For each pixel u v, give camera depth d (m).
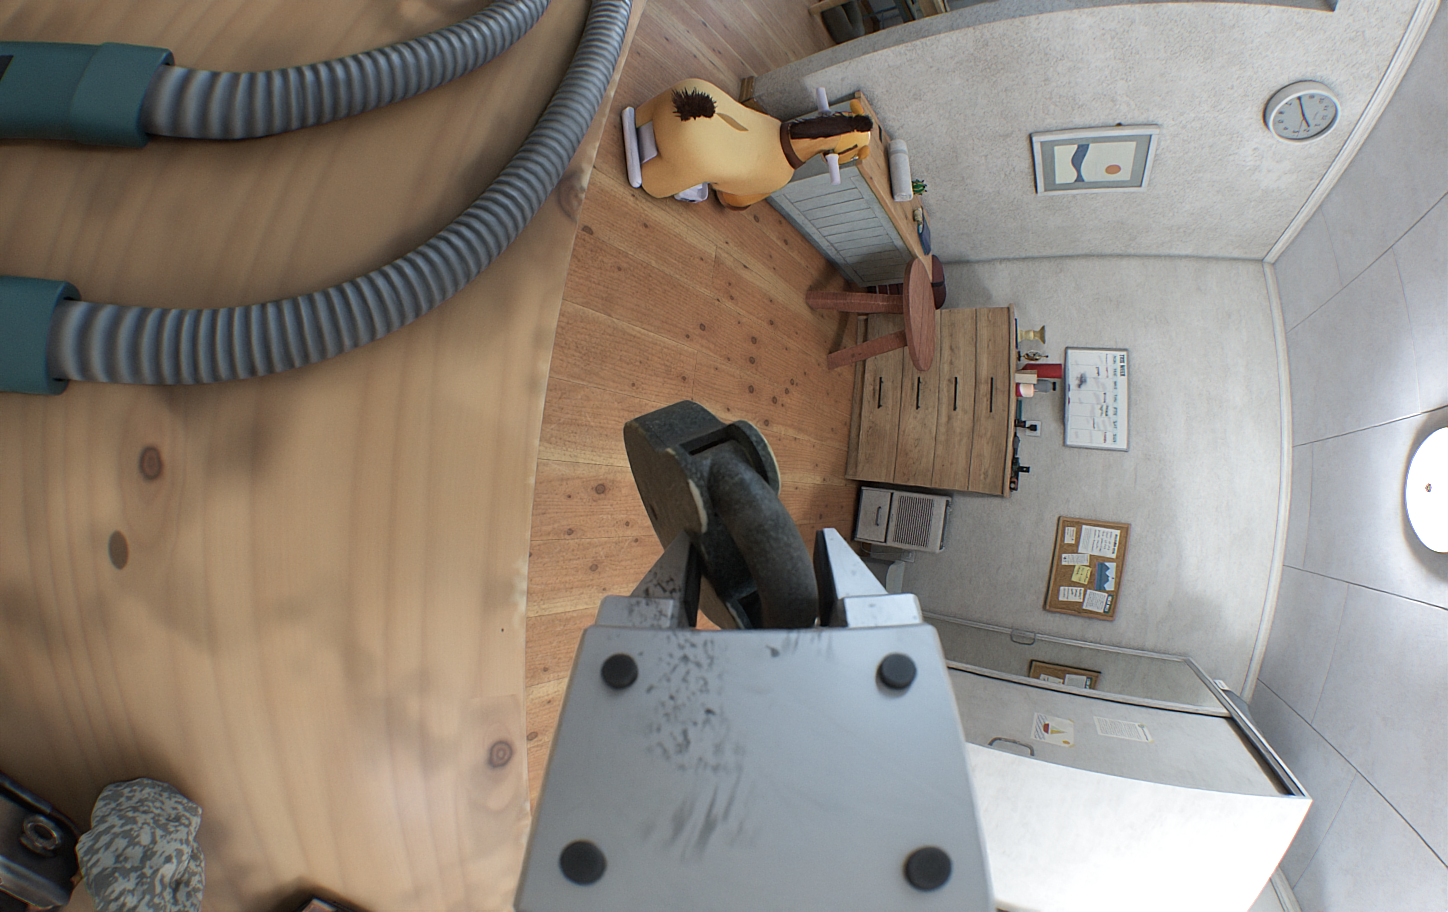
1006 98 1.085
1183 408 1.548
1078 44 0.746
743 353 1.536
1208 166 0.912
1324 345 0.822
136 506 0.067
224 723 0.084
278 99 0.071
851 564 0.106
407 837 0.133
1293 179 0.678
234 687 0.089
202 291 0.079
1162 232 1.419
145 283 0.063
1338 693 0.529
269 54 0.070
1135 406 1.722
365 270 0.123
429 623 0.153
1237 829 0.445
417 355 0.144
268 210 0.091
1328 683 0.599
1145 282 1.666
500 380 0.173
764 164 1.090
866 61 1.104
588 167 0.191
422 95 0.122
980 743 0.997
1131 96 0.831
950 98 1.174
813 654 0.066
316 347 0.102
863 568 0.104
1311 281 0.843
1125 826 0.664
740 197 1.267
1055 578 1.923
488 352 0.167
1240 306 1.308
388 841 0.125
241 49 0.062
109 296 0.053
